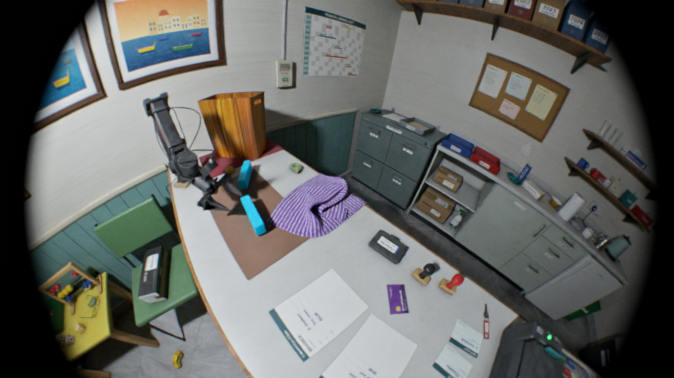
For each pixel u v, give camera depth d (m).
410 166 1.679
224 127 0.724
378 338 0.355
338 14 0.934
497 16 0.675
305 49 0.976
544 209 0.904
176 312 0.917
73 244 0.383
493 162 1.335
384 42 1.412
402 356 0.323
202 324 0.919
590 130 0.641
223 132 0.743
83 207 0.410
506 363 0.241
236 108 0.657
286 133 1.303
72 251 0.379
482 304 0.417
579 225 0.826
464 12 0.847
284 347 0.321
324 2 0.809
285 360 0.299
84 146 0.345
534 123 1.002
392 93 1.884
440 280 0.480
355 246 0.551
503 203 1.161
